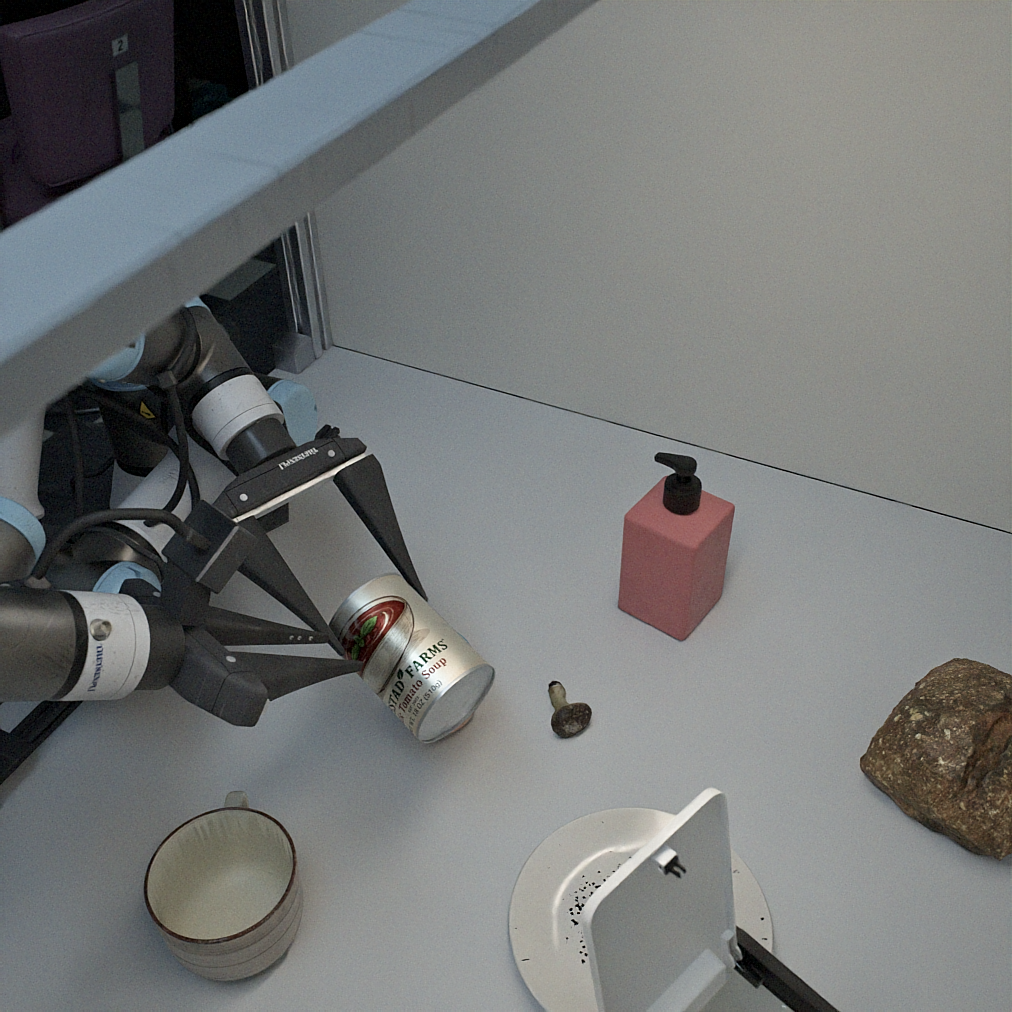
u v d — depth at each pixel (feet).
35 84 7.388
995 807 2.856
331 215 4.467
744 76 3.396
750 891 2.840
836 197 3.490
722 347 4.007
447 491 4.139
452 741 3.275
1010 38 3.013
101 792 3.157
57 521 8.253
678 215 3.774
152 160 0.852
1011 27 2.996
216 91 14.255
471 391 4.624
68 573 2.886
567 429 4.417
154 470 3.215
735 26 3.320
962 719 2.964
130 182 0.823
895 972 2.731
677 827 1.670
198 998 2.705
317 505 4.088
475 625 3.625
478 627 3.618
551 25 1.192
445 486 4.161
